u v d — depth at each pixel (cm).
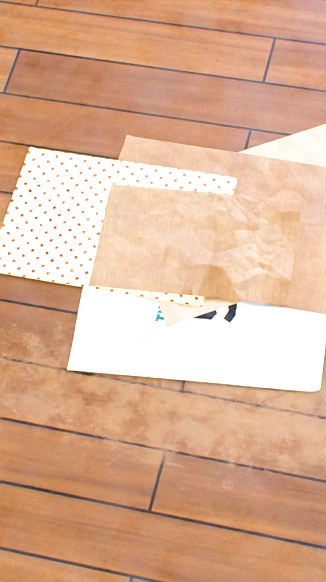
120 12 186.5
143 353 161.3
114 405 158.6
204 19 184.6
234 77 179.5
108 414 158.2
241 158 172.9
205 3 185.9
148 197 171.1
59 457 156.2
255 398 157.3
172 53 182.3
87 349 162.3
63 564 150.1
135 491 153.4
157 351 161.3
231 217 168.5
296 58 180.0
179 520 151.2
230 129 175.6
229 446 154.8
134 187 172.0
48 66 183.3
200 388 158.6
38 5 188.5
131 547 150.3
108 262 167.3
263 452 154.1
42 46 185.0
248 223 168.0
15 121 179.5
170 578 148.2
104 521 152.0
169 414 157.4
